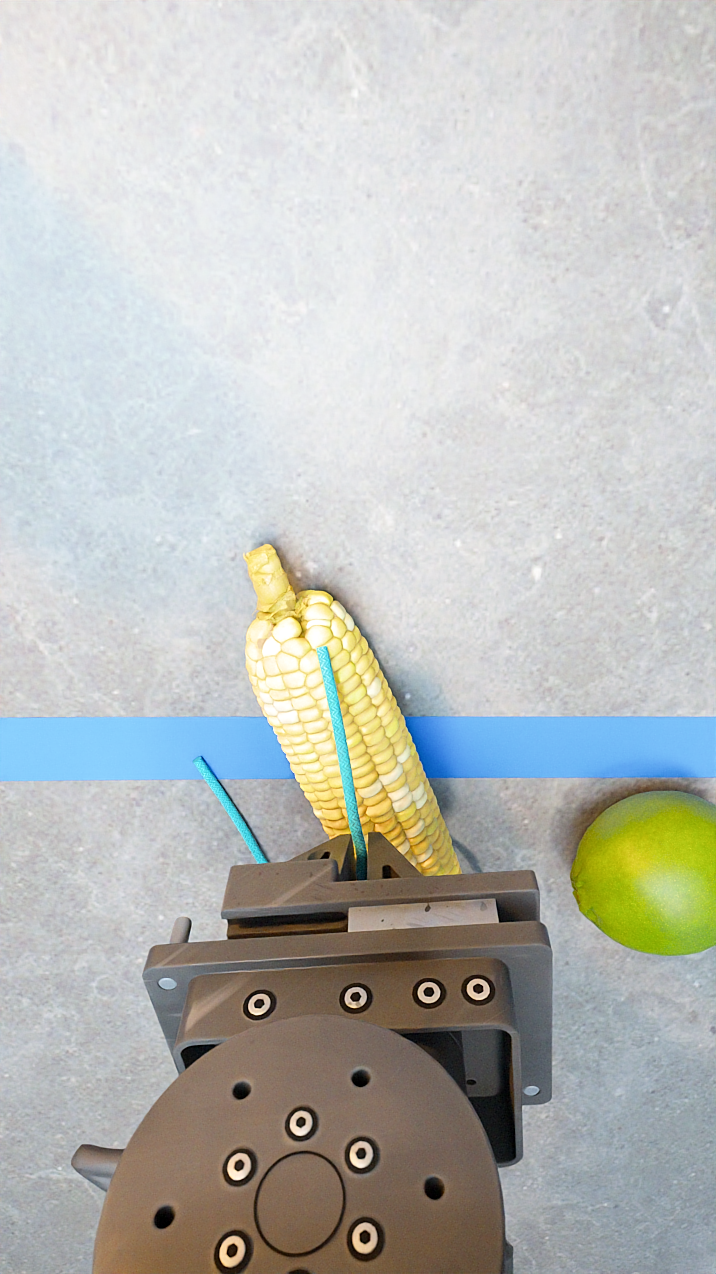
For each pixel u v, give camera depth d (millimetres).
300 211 262
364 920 215
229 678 321
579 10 246
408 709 330
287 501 296
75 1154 205
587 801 350
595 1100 417
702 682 331
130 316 271
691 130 259
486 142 257
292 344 276
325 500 297
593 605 317
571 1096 415
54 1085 396
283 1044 134
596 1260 462
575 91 253
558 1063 406
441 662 323
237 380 280
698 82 254
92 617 309
